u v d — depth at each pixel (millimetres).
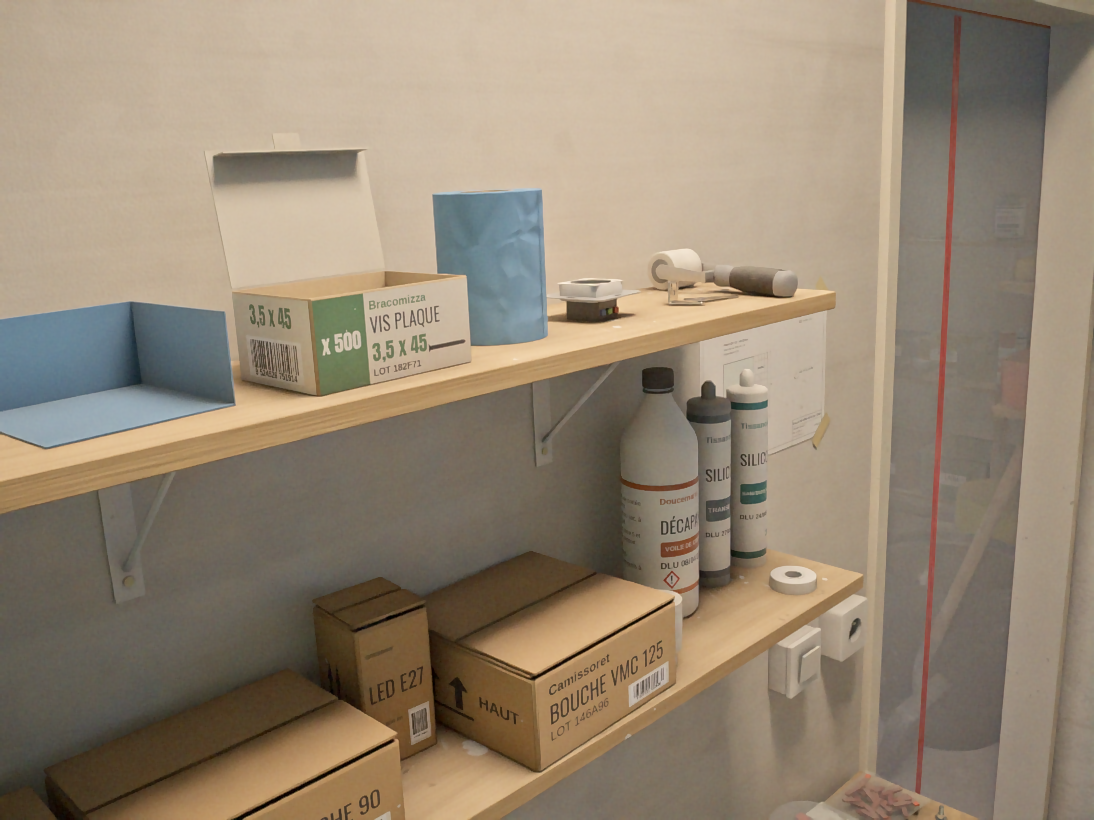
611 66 1052
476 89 930
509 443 1023
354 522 901
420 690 848
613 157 1073
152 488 763
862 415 1549
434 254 922
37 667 720
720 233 1226
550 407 1058
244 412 619
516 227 795
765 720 1470
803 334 1392
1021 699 2506
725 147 1209
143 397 666
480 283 800
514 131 970
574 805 1181
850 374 1504
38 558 710
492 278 799
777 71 1264
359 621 801
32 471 510
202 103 748
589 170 1050
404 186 888
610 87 1055
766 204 1287
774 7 1241
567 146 1023
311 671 890
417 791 804
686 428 1052
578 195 1044
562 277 1044
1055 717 2469
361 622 800
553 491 1080
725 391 1279
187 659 803
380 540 924
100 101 696
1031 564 2423
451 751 858
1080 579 2395
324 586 888
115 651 760
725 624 1071
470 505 997
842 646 1524
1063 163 2196
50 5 664
